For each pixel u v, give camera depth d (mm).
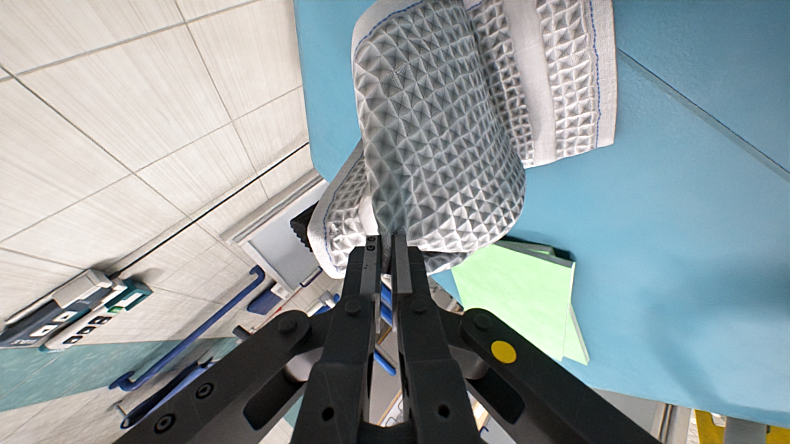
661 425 937
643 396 354
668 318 249
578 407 58
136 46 363
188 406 57
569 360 415
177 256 743
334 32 288
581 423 56
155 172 515
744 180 155
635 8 139
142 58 377
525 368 65
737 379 243
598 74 164
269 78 565
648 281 237
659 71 148
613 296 274
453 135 127
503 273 345
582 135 186
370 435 55
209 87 480
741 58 128
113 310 643
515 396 78
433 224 127
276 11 477
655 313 254
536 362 67
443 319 83
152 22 359
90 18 314
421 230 126
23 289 477
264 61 528
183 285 871
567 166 217
